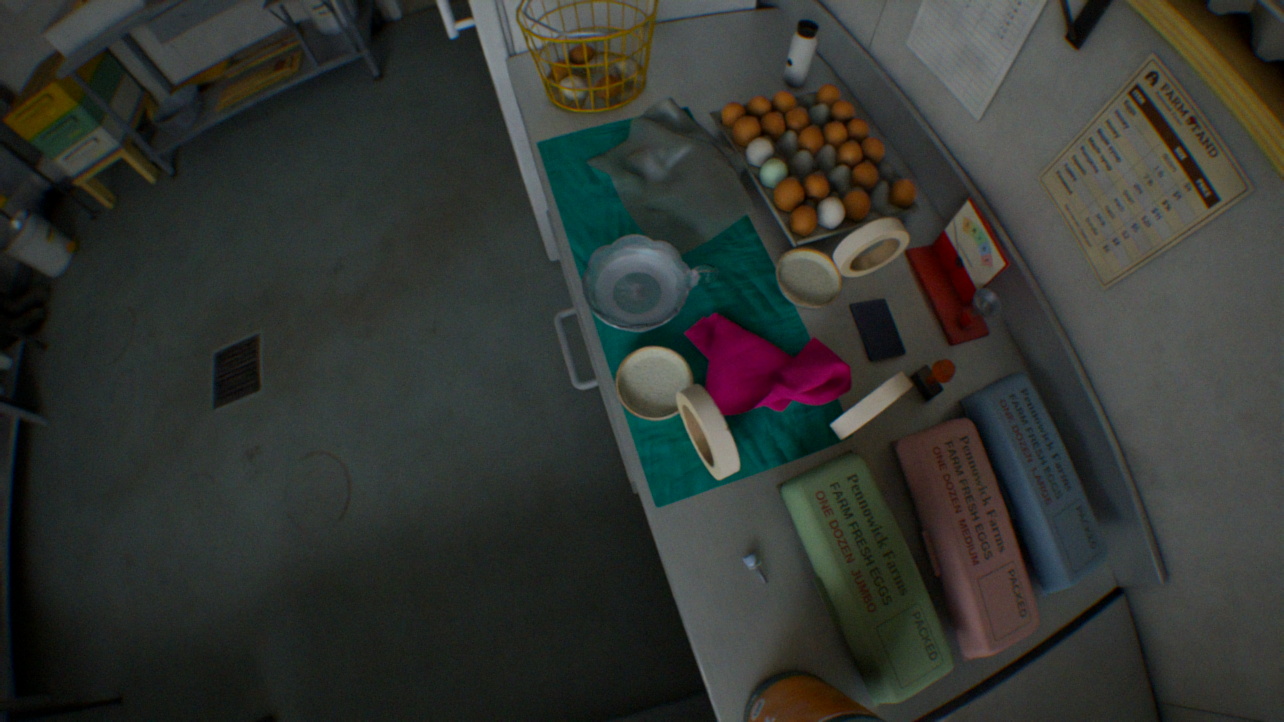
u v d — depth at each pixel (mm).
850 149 742
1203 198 341
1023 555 582
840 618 538
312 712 1227
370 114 2058
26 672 1150
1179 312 412
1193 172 343
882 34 738
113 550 1368
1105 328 528
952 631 555
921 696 528
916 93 727
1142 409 494
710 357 675
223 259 1803
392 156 1949
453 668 1297
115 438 1526
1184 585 449
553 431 1537
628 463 682
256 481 1478
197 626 1296
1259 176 276
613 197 778
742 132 760
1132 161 411
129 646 1246
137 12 1273
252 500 1455
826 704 399
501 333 1649
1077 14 397
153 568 1356
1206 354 387
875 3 715
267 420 1553
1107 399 551
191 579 1352
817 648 557
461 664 1302
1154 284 437
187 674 1234
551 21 890
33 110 1286
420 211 1835
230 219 1881
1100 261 504
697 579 589
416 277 1731
